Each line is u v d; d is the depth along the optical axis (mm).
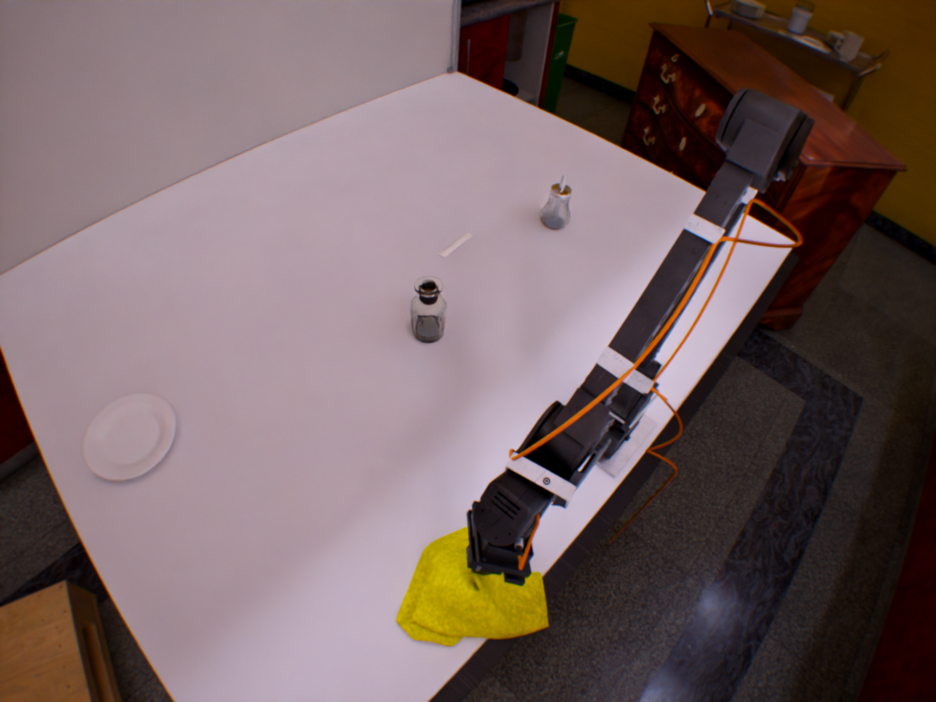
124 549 679
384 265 1101
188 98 1156
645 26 3003
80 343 914
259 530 722
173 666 586
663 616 1346
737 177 485
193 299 1006
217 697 569
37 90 881
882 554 1459
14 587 1225
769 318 2003
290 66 1315
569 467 538
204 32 1086
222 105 1237
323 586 679
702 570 1435
